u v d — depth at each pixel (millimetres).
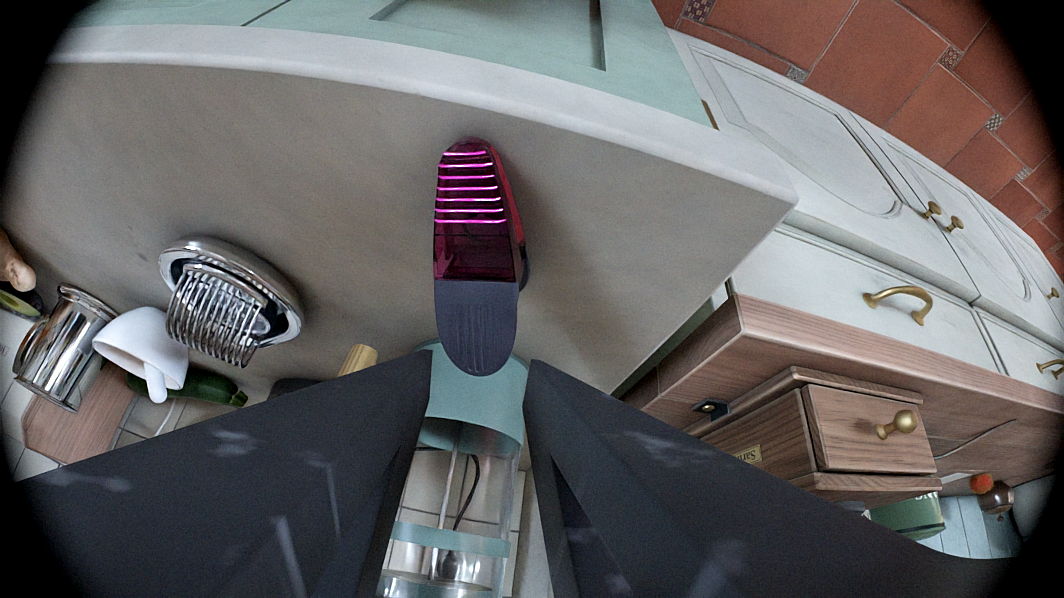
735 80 618
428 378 65
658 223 176
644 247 190
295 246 217
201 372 439
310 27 195
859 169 548
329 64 132
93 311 316
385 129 150
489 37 244
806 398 258
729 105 539
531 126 144
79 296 306
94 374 321
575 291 225
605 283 216
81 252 248
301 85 134
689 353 301
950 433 371
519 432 277
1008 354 423
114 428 454
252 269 218
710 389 312
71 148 157
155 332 292
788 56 796
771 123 536
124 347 264
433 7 262
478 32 246
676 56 292
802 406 260
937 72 709
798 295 346
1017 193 892
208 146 159
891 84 777
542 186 167
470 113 141
